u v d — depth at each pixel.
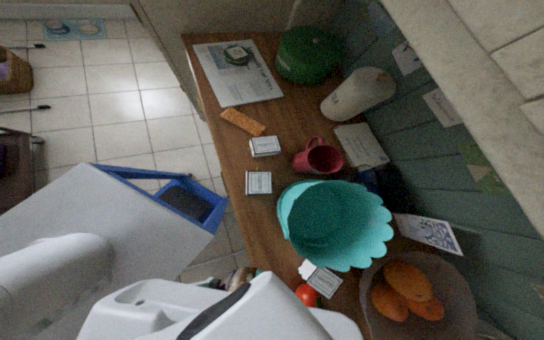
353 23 0.434
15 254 0.265
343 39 0.479
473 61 0.121
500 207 0.285
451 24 0.126
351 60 0.474
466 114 0.133
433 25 0.135
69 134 1.137
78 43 1.333
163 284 0.157
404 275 0.313
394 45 0.361
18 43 1.187
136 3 0.401
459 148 0.311
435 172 0.361
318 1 0.427
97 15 1.399
